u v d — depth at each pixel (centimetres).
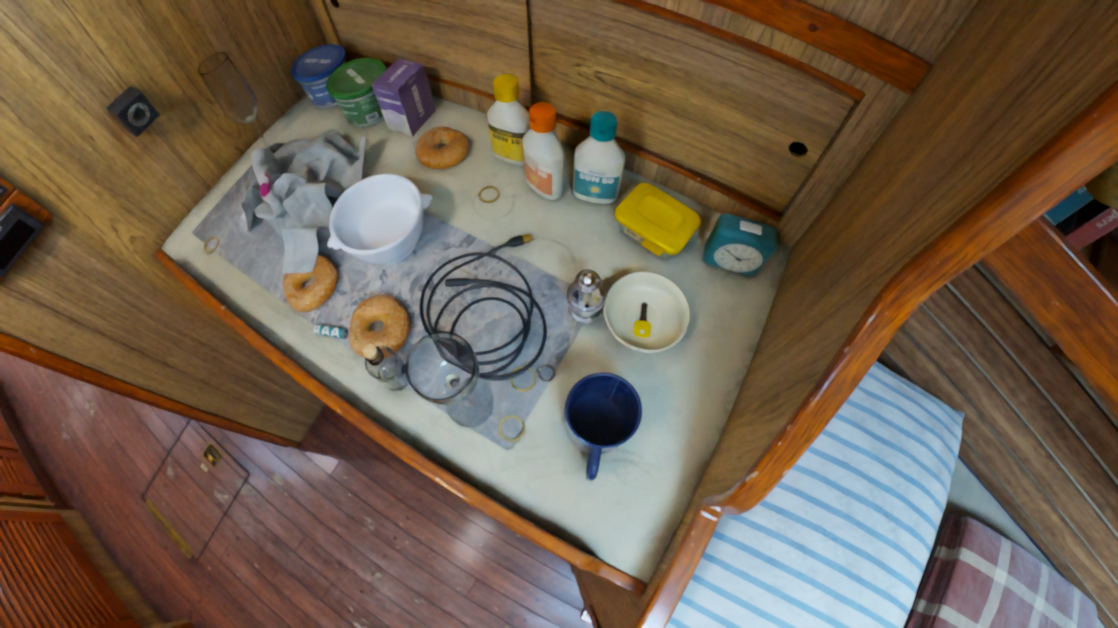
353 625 113.6
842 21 33.1
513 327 58.6
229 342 91.4
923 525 46.4
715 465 48.4
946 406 55.9
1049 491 52.2
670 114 57.2
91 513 121.9
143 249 62.6
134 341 67.4
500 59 62.4
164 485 128.0
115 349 64.0
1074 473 47.7
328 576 119.3
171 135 58.4
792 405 35.5
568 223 65.1
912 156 30.5
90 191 49.8
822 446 51.3
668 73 51.7
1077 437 46.0
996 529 53.8
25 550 86.4
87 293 55.4
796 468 51.0
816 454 51.1
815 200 53.4
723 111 52.1
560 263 62.5
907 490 47.2
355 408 51.4
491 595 118.4
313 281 59.0
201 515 124.7
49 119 40.1
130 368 68.4
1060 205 29.0
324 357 57.3
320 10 69.0
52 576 87.6
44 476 124.2
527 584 119.7
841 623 42.3
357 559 121.8
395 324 55.9
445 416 54.2
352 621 114.0
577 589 119.0
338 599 116.6
